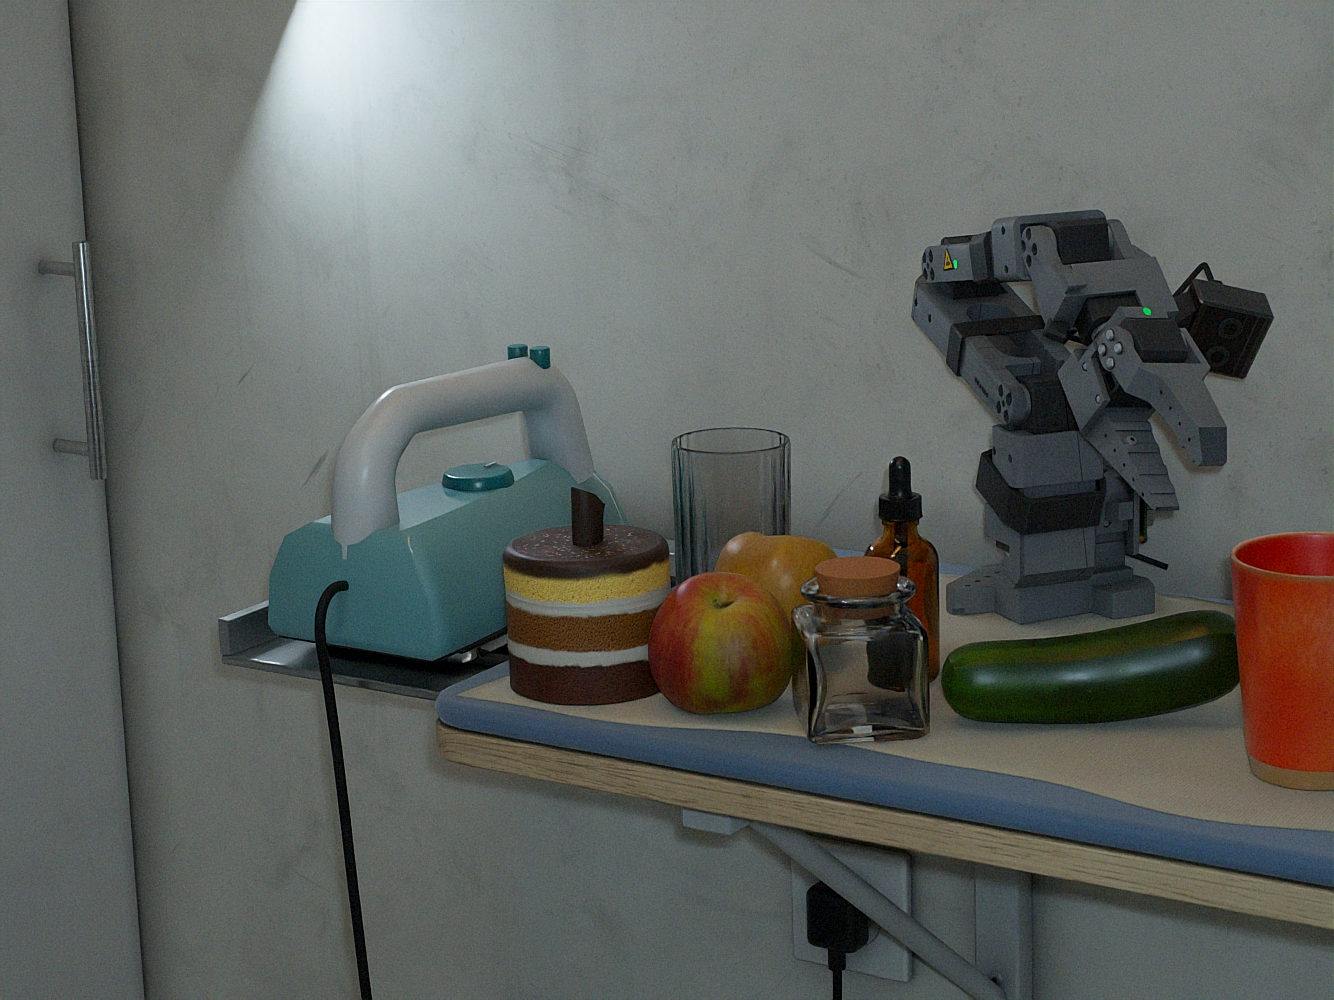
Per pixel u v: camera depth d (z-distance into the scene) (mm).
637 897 2020
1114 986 1833
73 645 2192
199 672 2197
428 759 2094
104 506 2204
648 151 1887
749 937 1976
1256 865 1328
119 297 2160
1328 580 1357
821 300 1842
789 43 1816
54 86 2119
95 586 2205
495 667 1624
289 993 2217
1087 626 1662
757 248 1859
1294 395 1687
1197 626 1473
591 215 1921
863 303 1826
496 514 1715
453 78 1957
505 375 1750
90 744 2218
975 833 1404
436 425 1702
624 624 1543
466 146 1963
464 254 1983
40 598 2159
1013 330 1676
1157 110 1696
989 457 1660
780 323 1862
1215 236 1693
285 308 2077
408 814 2115
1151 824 1359
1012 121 1746
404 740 2103
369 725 2118
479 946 2106
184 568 2183
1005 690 1476
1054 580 1652
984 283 1645
